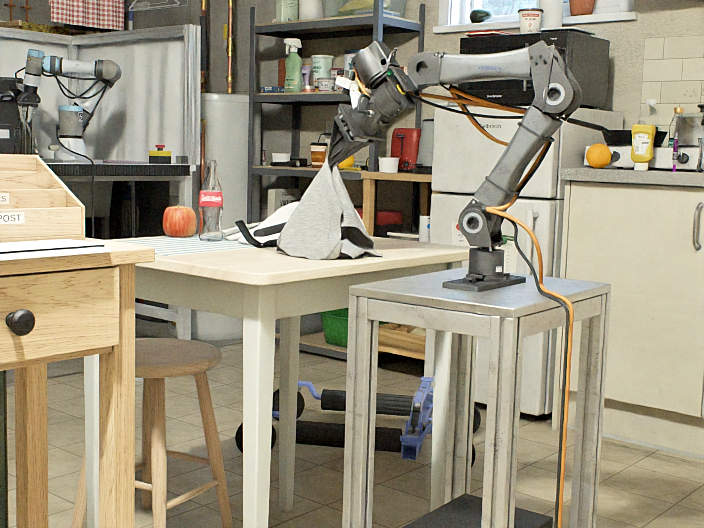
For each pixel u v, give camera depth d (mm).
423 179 3691
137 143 4301
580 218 3151
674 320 2968
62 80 4548
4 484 1667
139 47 4239
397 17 4038
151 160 3967
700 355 2922
